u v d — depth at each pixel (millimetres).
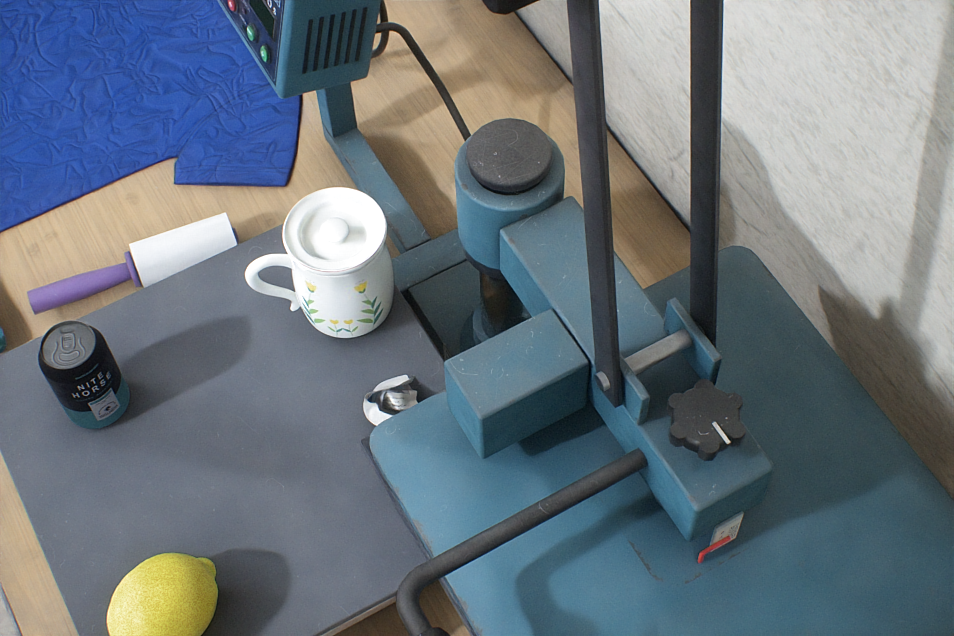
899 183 1080
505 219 1104
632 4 1363
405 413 1153
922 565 1046
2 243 1490
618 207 1490
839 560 1049
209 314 1298
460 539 1079
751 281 1184
